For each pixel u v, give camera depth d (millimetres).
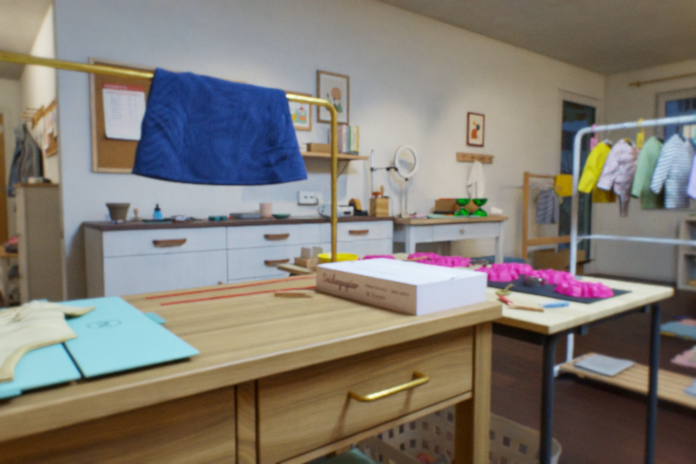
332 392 659
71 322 679
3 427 420
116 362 515
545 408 911
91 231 2415
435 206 4064
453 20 4125
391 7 3808
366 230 3127
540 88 5140
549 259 4884
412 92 3999
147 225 2320
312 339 638
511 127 4864
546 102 5225
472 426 855
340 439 678
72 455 469
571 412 2150
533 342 944
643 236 5724
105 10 2584
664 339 3267
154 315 720
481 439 866
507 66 4767
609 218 6021
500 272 1313
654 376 1218
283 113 1068
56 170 3941
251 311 794
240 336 651
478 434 860
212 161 977
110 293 2248
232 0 3011
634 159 2402
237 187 3102
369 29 3686
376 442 1423
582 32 4417
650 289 1208
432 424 1744
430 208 4209
